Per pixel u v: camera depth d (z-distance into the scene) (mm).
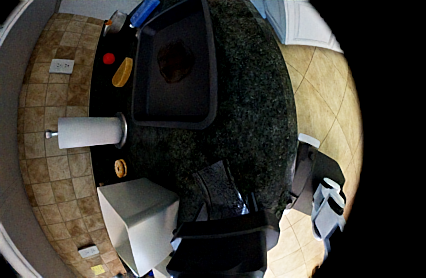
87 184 468
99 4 382
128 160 434
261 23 105
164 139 299
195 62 216
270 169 141
